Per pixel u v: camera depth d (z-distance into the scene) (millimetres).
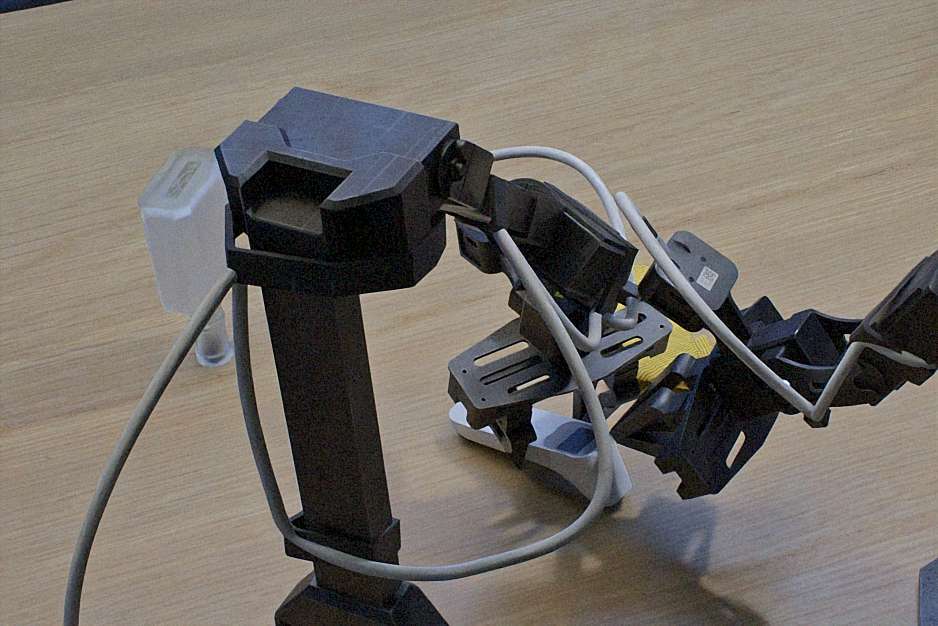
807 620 1232
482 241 1267
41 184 1699
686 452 1168
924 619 1213
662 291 1166
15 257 1614
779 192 1605
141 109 1786
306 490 975
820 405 1112
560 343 982
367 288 873
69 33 1910
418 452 1385
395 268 871
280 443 1404
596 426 974
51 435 1431
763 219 1577
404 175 855
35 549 1336
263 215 872
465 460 1375
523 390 1260
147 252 1605
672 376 1250
